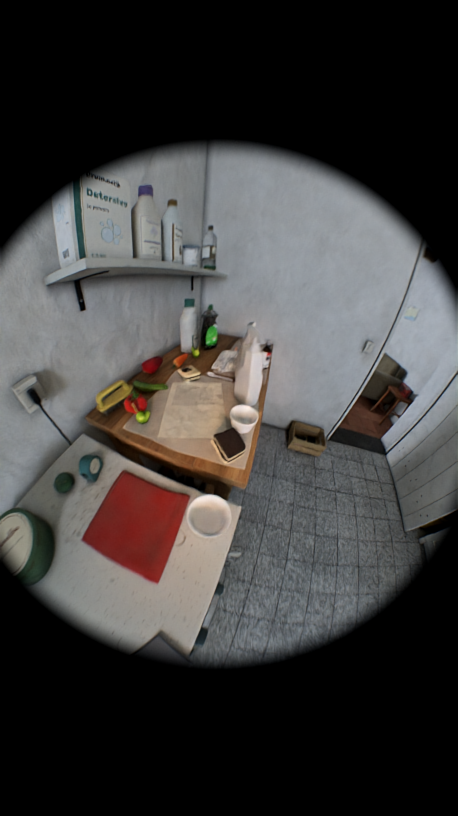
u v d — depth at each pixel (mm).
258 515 1012
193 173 452
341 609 458
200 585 210
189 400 602
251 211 653
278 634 417
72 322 373
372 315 779
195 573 227
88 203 162
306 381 1275
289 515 1004
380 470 1236
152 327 751
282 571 713
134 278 529
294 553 795
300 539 864
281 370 1301
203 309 1196
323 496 1099
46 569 158
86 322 419
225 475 390
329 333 983
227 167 476
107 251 270
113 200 201
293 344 1135
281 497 1114
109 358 563
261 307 1050
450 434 623
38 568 142
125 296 528
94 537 243
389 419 1878
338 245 617
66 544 217
